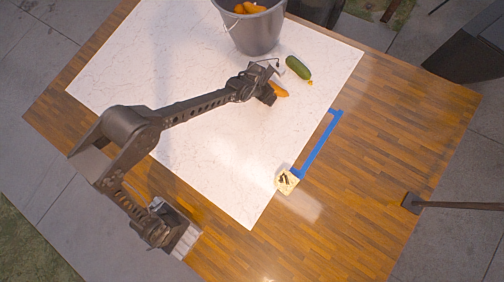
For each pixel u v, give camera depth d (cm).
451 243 137.8
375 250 71.1
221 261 76.9
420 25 177.6
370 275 69.6
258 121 87.9
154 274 158.6
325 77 88.6
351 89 85.9
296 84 89.6
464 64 141.9
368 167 77.8
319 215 76.1
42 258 174.1
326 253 72.9
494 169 144.6
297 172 80.8
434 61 157.4
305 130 84.2
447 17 176.0
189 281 154.0
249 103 90.5
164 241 70.5
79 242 172.7
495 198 140.4
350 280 70.0
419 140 77.6
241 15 68.4
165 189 86.5
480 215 139.3
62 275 168.2
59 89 107.0
